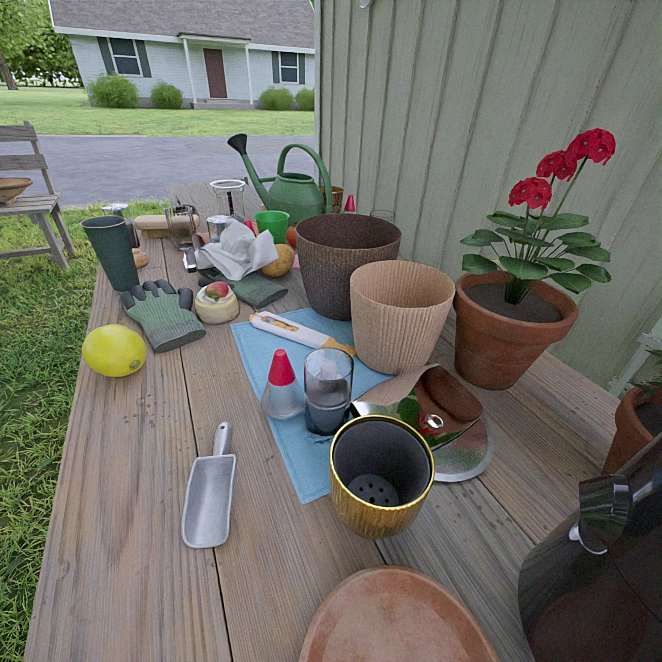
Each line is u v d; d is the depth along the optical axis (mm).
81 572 301
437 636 269
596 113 1102
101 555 312
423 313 432
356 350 541
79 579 297
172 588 294
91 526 332
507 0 1273
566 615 205
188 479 375
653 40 945
